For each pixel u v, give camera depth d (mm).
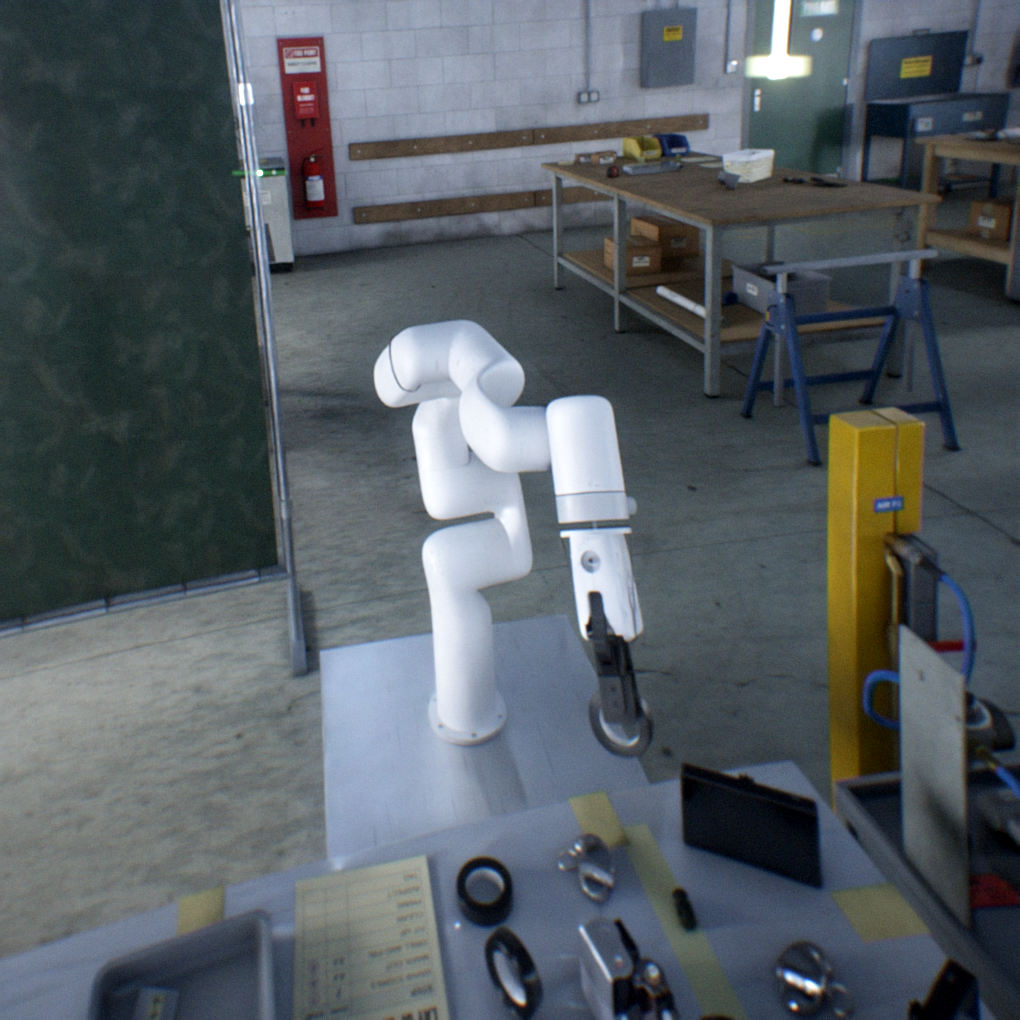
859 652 1620
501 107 7596
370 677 1576
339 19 7172
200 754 2275
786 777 1176
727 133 8067
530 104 7642
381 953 991
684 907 1016
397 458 3715
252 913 1011
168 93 2226
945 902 1225
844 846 1092
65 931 1906
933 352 3632
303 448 3864
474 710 1429
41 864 2049
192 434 2428
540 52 7561
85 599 2466
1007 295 5443
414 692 1535
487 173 7698
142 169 2250
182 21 2196
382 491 3452
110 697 2494
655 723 2283
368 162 7467
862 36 8116
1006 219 5560
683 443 3723
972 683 2418
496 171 7710
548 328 5261
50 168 2204
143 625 2772
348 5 7163
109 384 2349
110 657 2648
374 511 3310
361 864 1083
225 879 1964
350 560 3013
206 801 2146
